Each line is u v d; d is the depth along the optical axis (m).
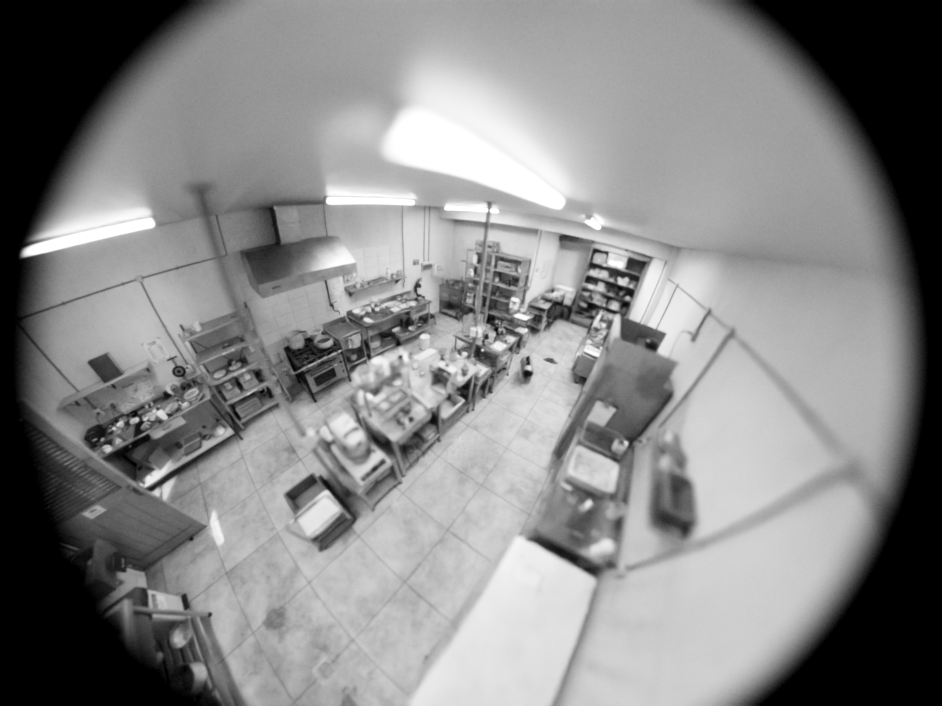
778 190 0.211
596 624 0.832
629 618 0.676
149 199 0.461
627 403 1.846
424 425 2.722
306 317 3.287
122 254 1.044
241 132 0.263
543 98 0.233
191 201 0.735
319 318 3.500
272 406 2.985
